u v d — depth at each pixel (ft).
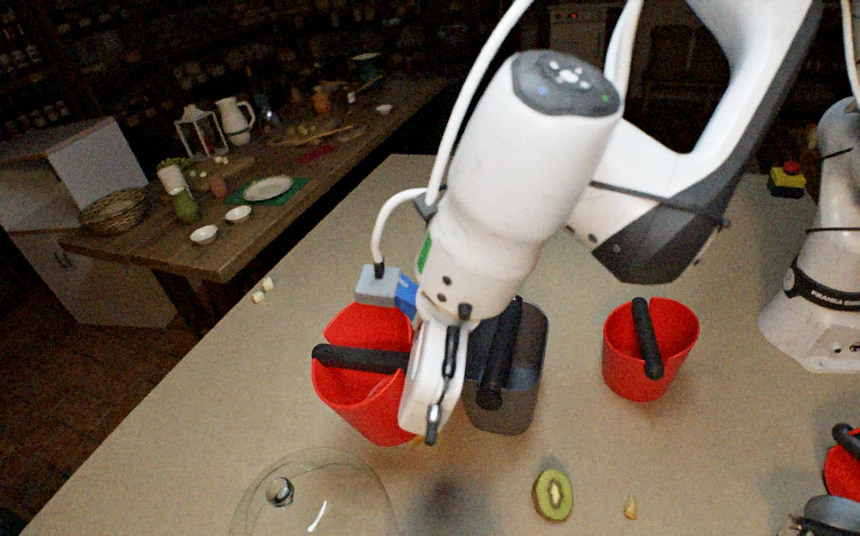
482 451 1.966
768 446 1.780
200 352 2.722
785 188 3.280
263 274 7.549
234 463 2.056
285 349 2.654
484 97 0.790
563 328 2.512
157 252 3.627
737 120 0.888
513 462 1.904
